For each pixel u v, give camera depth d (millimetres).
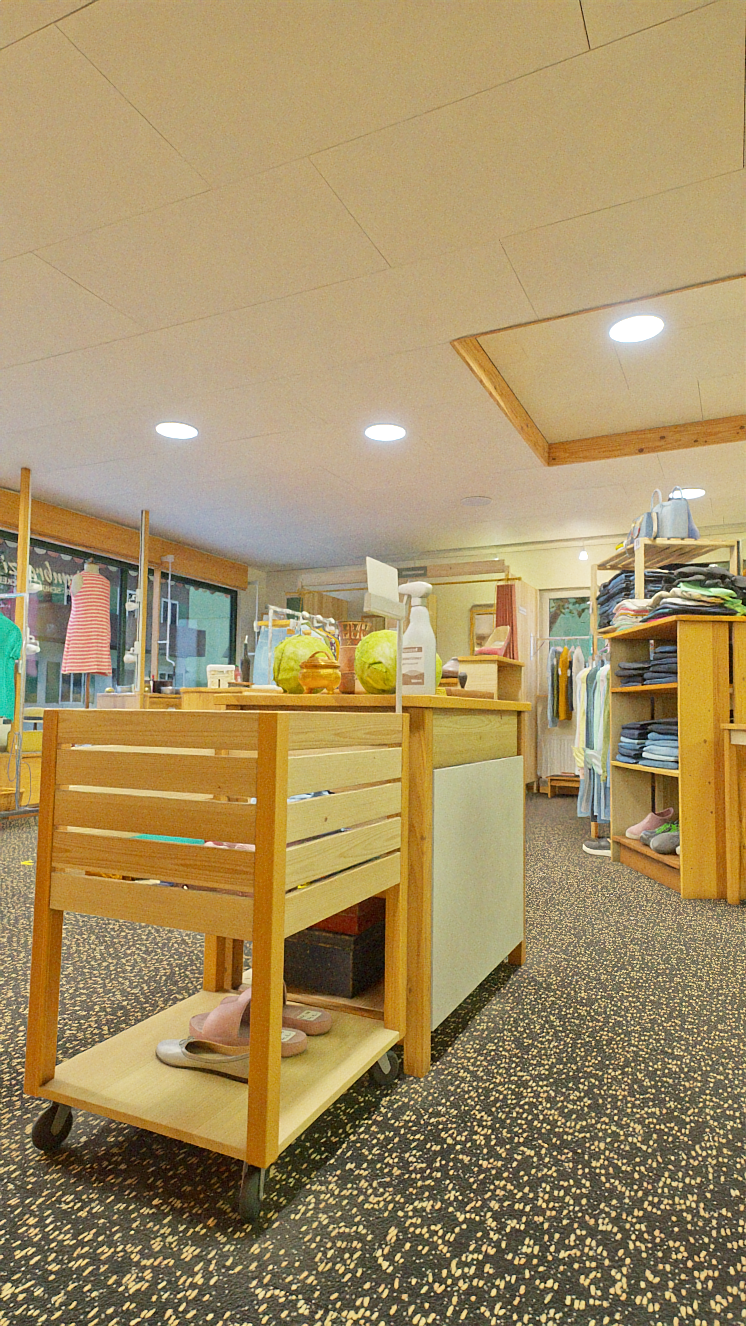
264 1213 1177
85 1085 1332
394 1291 1028
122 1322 977
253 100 2150
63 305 3233
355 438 4689
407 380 3871
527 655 7318
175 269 2951
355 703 1706
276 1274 1055
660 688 3498
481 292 3071
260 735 1174
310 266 2912
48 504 6216
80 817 1328
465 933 1846
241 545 7744
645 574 4179
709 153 2333
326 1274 1056
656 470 5234
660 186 2471
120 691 6623
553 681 7279
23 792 4934
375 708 1714
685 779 3264
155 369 3800
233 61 2029
